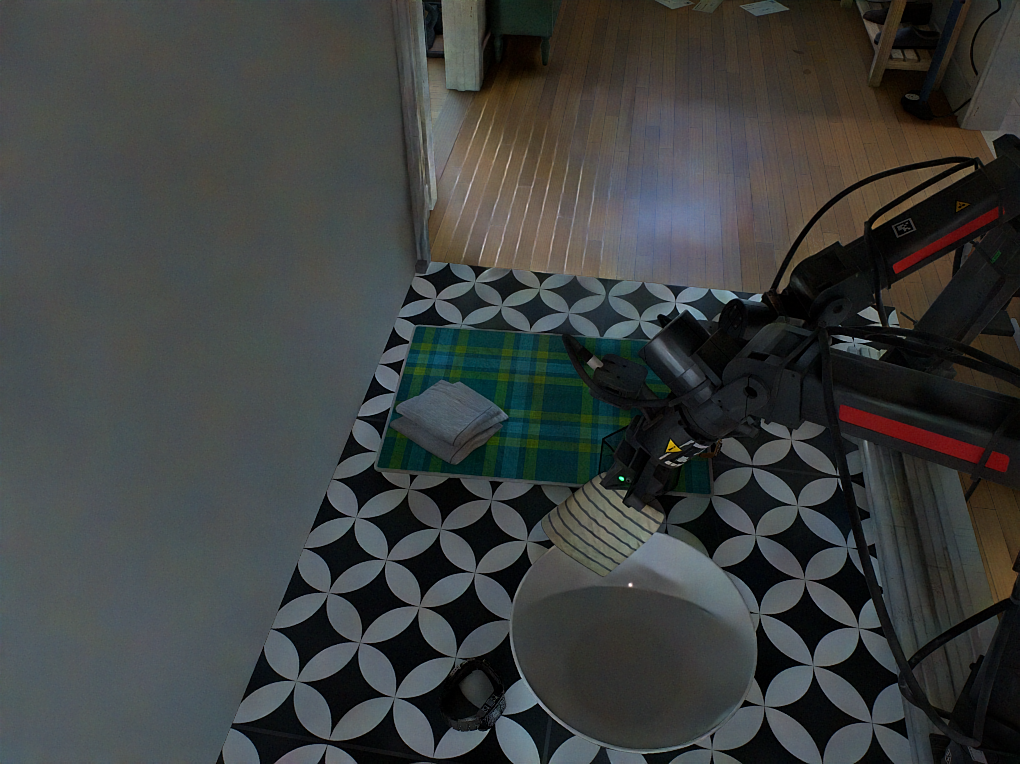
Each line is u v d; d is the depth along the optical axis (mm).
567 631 969
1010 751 732
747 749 889
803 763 878
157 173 648
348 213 1097
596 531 929
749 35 4042
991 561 1920
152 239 651
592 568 960
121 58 587
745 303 963
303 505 1055
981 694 697
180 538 750
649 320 1391
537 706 923
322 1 931
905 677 612
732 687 864
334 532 1090
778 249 2790
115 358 621
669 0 4364
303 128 919
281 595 1014
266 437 915
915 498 1087
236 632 895
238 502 862
